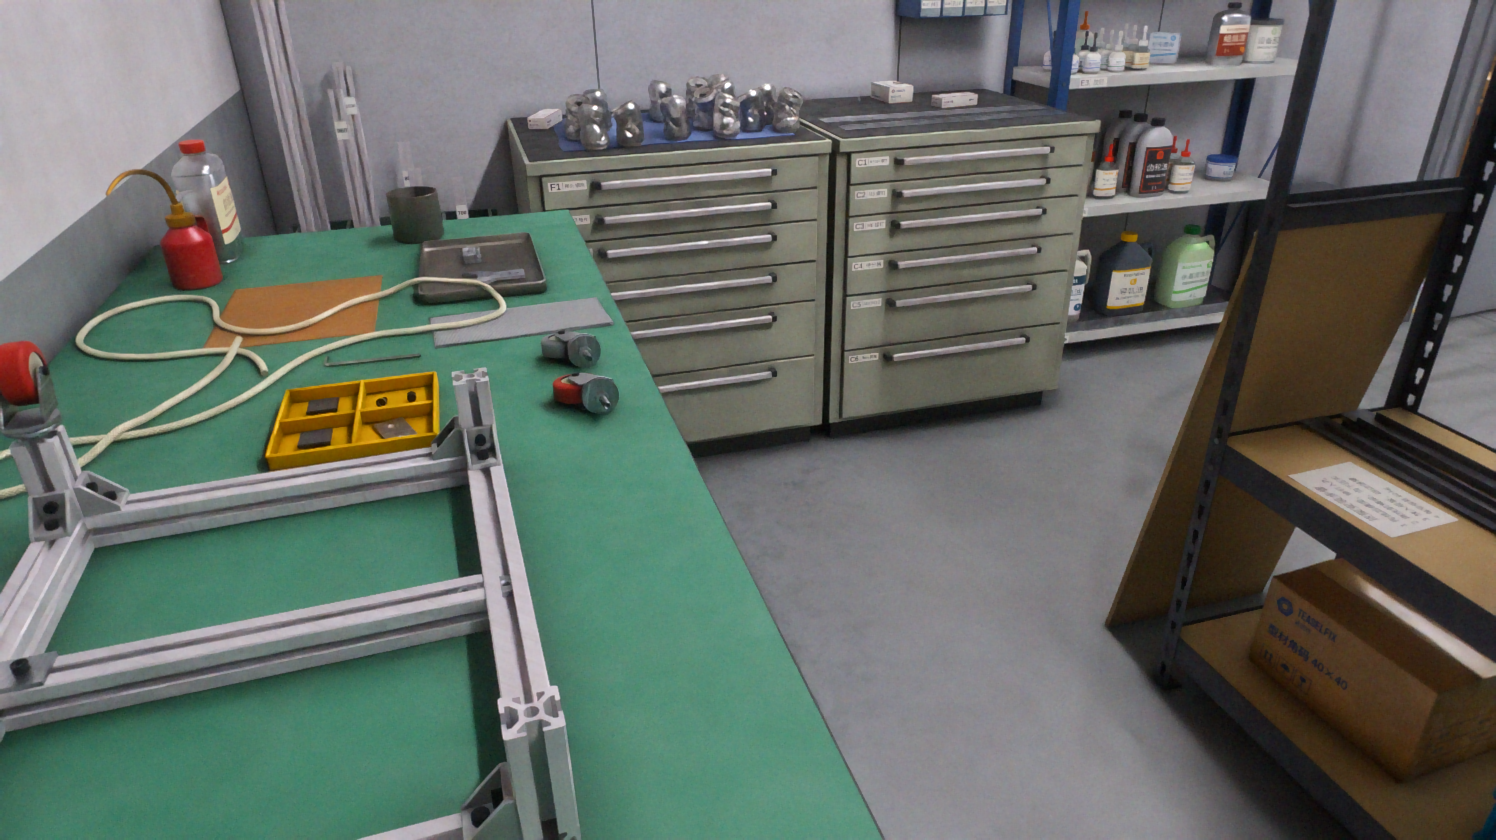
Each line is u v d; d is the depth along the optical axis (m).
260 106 2.436
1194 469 1.735
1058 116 2.505
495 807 0.489
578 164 2.134
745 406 2.531
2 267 1.071
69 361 1.138
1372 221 1.489
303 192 2.268
